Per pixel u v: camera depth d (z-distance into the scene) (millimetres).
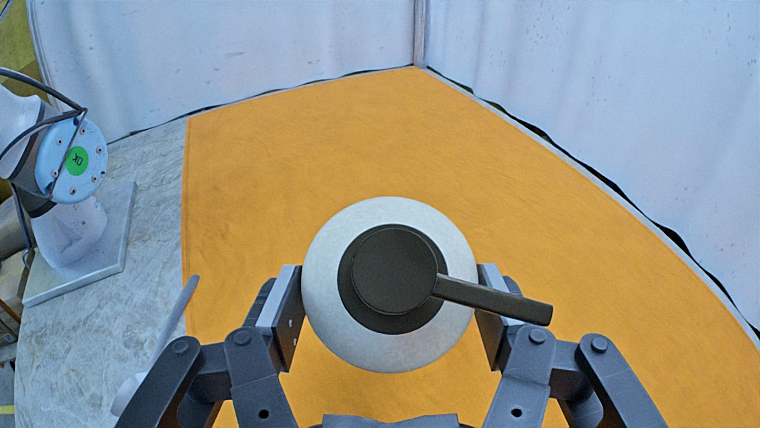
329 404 254
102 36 478
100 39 479
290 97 707
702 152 311
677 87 315
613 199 445
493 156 521
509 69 608
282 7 623
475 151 532
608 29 376
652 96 363
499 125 602
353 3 701
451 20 689
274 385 68
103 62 513
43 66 400
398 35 790
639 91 378
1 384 752
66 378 235
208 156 537
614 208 429
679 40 286
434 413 248
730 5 180
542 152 534
